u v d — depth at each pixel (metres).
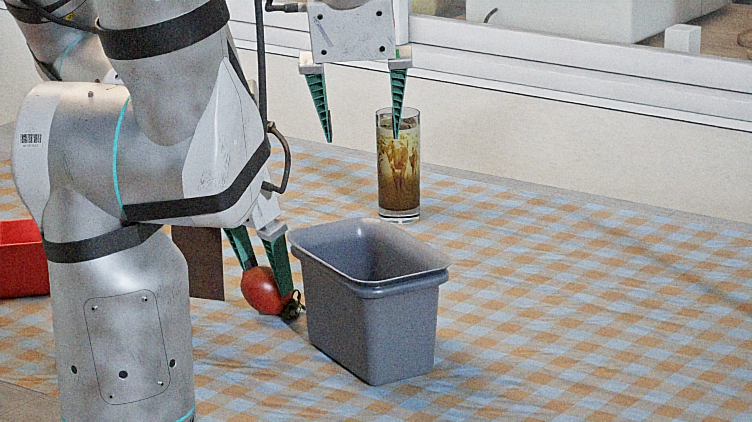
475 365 2.196
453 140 2.985
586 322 2.316
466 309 2.364
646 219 2.680
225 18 1.542
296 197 2.807
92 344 1.630
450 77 2.978
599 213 2.709
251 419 2.067
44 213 1.620
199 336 2.297
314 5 1.950
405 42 3.062
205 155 1.548
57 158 1.584
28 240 2.502
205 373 2.189
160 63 1.520
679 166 2.749
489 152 2.949
